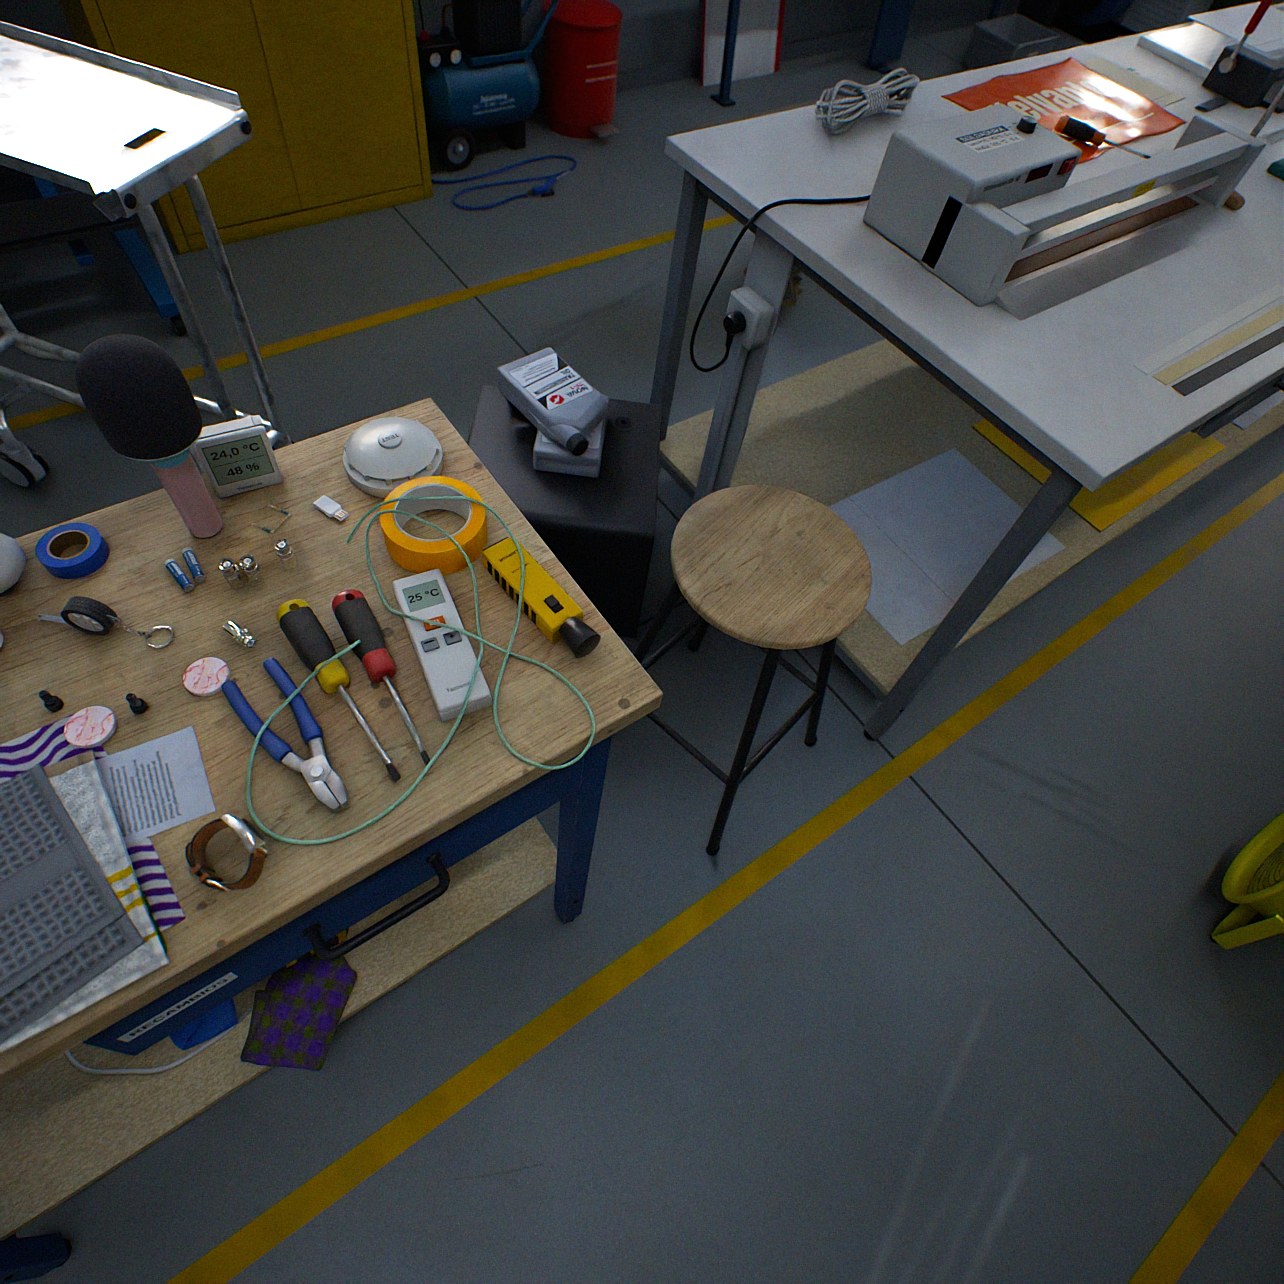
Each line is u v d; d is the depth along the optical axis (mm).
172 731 700
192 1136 1252
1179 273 1382
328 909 735
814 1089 1393
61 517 1903
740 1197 1291
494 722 742
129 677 724
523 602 802
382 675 738
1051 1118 1409
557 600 793
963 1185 1336
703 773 1718
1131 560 2243
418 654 750
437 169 3014
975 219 1182
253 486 860
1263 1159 1410
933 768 1790
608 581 1701
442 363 2381
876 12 4124
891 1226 1291
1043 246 1260
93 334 2279
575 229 2884
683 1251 1242
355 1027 1366
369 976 1253
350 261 2619
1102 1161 1380
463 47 2849
